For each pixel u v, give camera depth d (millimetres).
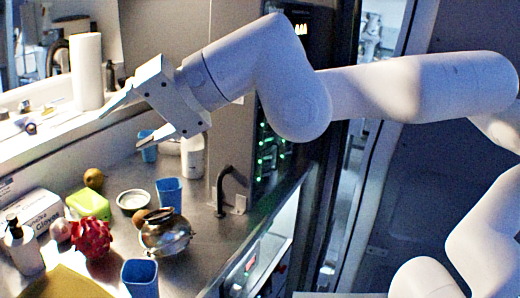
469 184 1047
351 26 932
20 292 501
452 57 336
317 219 1297
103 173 984
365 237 1293
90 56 999
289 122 340
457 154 1019
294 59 340
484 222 381
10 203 668
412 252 1227
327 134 1125
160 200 768
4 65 11349
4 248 565
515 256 318
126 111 1073
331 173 1211
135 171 1015
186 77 343
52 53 1099
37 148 761
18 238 528
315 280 1427
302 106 335
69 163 869
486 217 383
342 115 452
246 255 1010
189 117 406
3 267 546
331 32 957
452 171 1047
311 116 336
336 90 440
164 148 1131
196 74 341
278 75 340
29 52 3173
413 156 1084
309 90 337
